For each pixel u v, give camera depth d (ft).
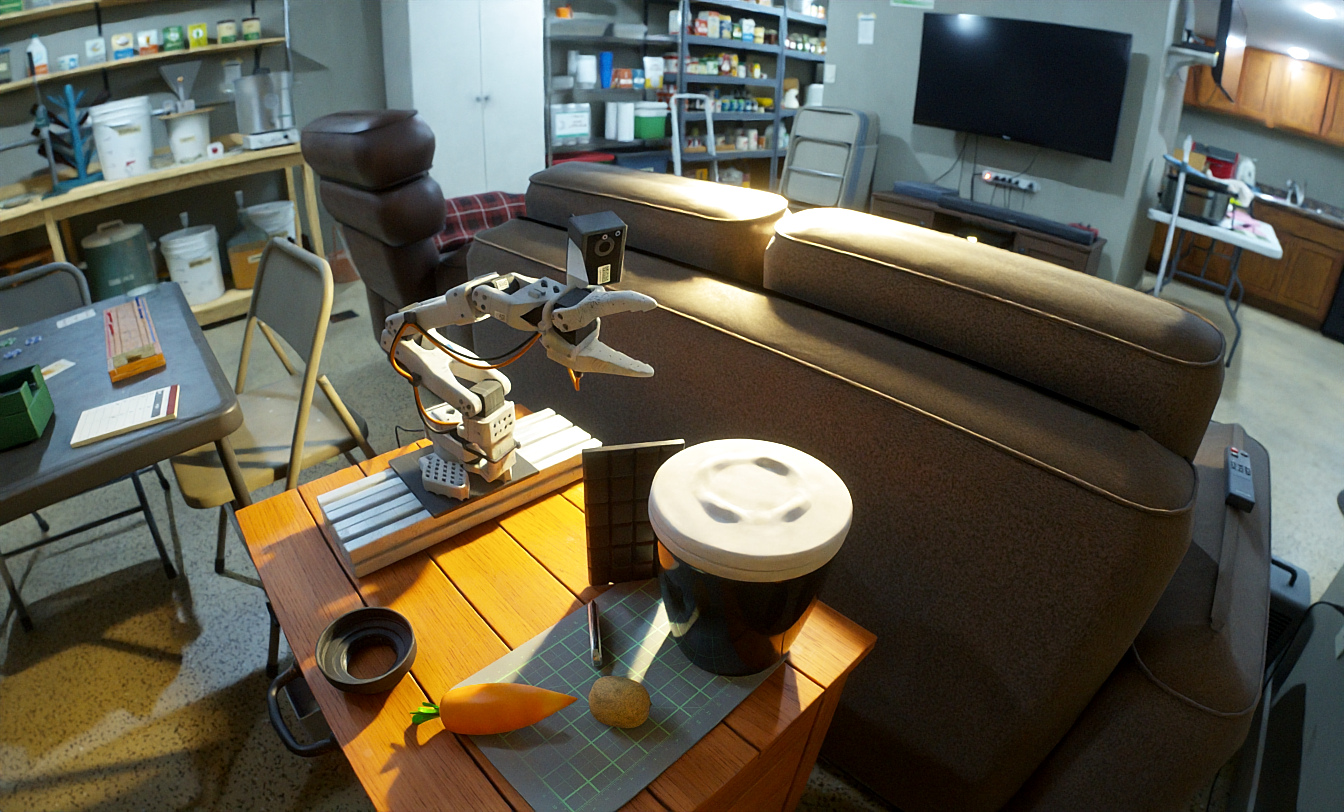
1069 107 8.439
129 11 7.484
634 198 3.492
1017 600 1.957
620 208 3.558
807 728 1.964
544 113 13.219
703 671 1.750
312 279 3.493
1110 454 1.767
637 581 2.076
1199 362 1.724
